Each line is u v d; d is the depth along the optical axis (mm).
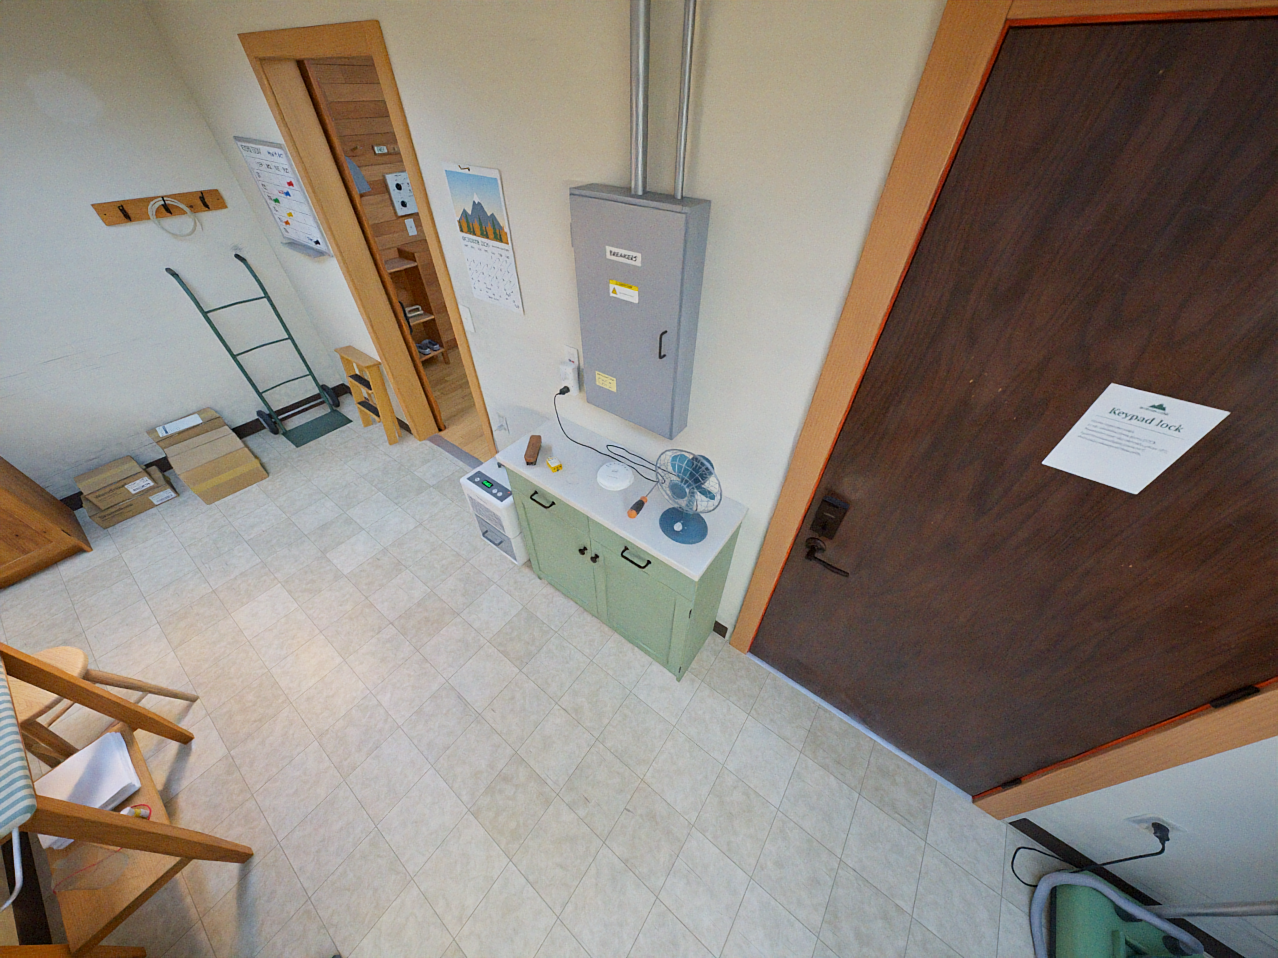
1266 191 566
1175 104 571
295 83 1885
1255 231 587
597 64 985
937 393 931
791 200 899
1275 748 911
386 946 1319
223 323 2824
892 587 1290
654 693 1869
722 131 907
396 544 2456
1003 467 932
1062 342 766
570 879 1432
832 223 878
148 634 2050
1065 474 871
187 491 2758
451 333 4178
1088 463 838
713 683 1902
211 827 1525
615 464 1578
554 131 1143
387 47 1331
